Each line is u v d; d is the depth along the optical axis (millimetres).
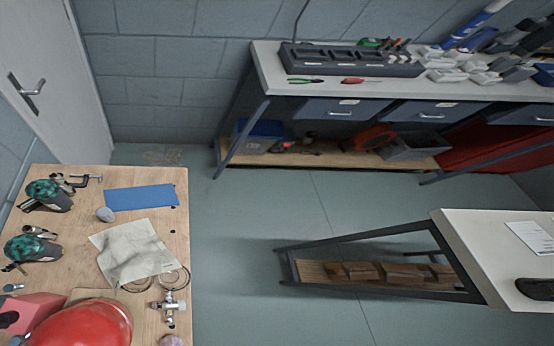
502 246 525
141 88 1327
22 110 605
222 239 1457
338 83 857
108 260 481
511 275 490
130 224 563
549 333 1203
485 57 971
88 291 454
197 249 1420
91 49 1101
